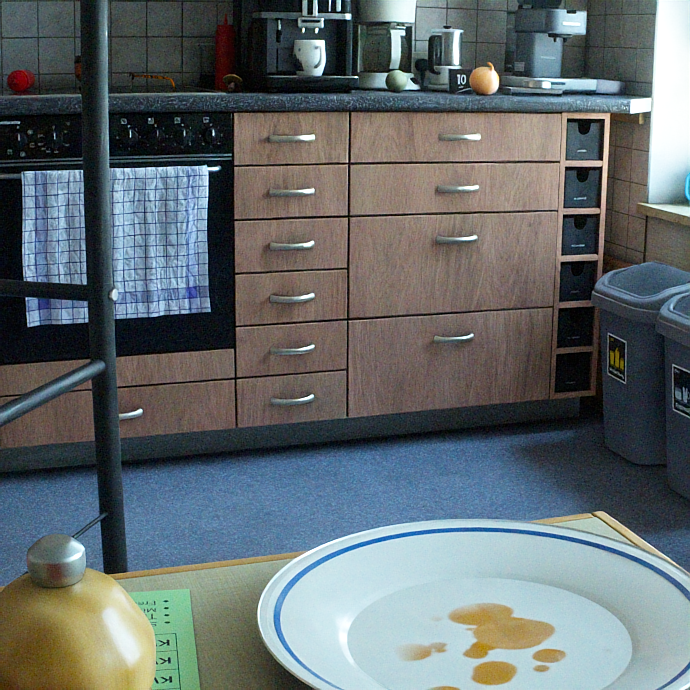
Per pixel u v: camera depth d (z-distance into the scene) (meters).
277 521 2.761
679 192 3.623
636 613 0.699
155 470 3.056
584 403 3.771
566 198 3.317
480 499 2.942
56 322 2.787
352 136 3.026
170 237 2.845
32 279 2.744
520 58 3.544
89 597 0.345
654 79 3.496
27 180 2.684
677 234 3.456
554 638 0.676
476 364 3.322
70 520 2.708
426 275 3.199
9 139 2.692
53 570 0.342
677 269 3.193
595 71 3.804
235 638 0.672
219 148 2.900
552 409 3.569
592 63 3.817
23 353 2.828
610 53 3.707
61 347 2.862
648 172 3.564
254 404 3.096
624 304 3.116
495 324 3.315
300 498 2.907
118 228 2.788
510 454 3.276
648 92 3.524
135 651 0.348
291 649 0.620
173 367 2.987
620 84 3.582
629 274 3.260
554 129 3.242
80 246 2.765
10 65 3.174
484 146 3.174
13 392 2.840
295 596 0.685
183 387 3.009
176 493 2.905
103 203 1.291
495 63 3.739
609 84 3.569
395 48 3.284
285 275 3.045
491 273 3.273
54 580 0.343
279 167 2.971
